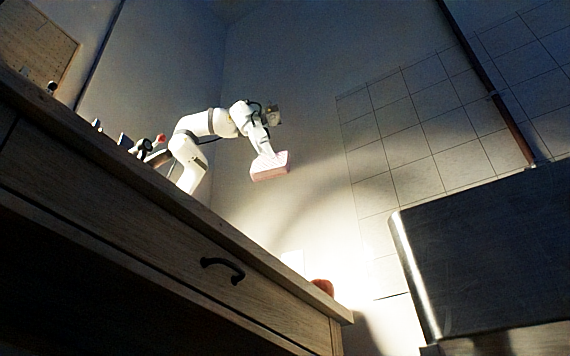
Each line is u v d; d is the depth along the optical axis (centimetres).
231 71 261.8
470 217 71.2
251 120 128.5
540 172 68.5
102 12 190.6
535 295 60.2
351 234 144.5
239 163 203.9
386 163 152.1
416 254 73.2
